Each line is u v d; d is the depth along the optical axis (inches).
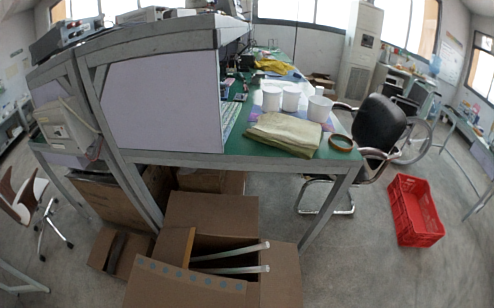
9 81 57.55
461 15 40.65
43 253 26.79
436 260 27.06
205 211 31.76
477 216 30.38
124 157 20.26
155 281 19.44
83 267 29.29
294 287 23.74
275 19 88.94
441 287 19.36
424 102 45.02
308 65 104.70
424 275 25.36
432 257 28.47
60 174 54.45
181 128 17.03
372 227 41.46
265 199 51.32
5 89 54.61
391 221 41.90
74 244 33.58
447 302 14.14
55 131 14.92
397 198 43.76
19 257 19.84
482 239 20.99
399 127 27.30
